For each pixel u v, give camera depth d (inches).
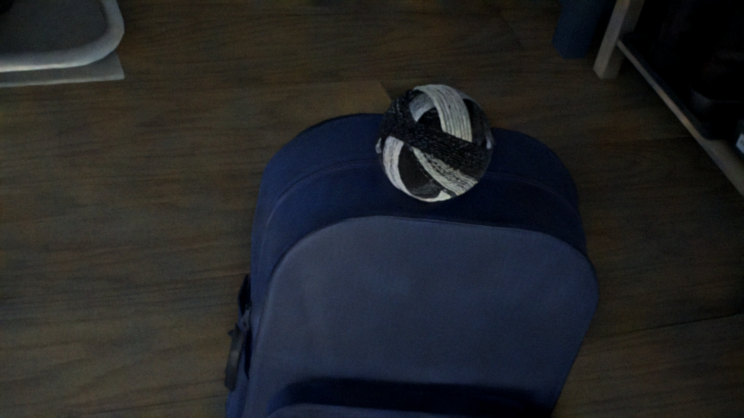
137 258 62.38
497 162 44.52
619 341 64.51
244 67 76.56
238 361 48.66
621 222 72.10
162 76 74.29
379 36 82.12
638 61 79.32
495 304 43.81
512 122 77.60
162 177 67.38
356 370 45.62
